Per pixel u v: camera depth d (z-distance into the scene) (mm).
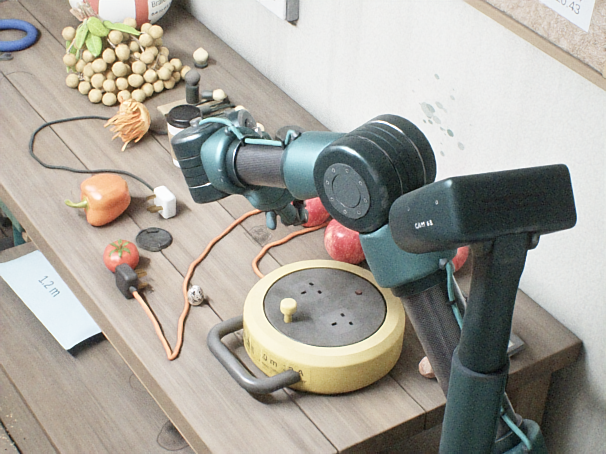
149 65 2548
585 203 1912
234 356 1884
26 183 2290
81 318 2875
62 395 2772
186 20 2815
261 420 1838
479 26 2002
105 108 2506
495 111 2030
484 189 1064
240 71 2643
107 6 2643
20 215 2244
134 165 2350
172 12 2842
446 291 1452
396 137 1423
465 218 1058
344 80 2387
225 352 1882
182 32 2769
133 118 2385
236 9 2665
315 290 1962
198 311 2026
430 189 1080
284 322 1899
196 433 1817
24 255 3063
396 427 1844
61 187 2284
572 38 1817
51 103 2513
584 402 2055
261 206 1832
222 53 2701
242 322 1945
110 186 2174
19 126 2441
